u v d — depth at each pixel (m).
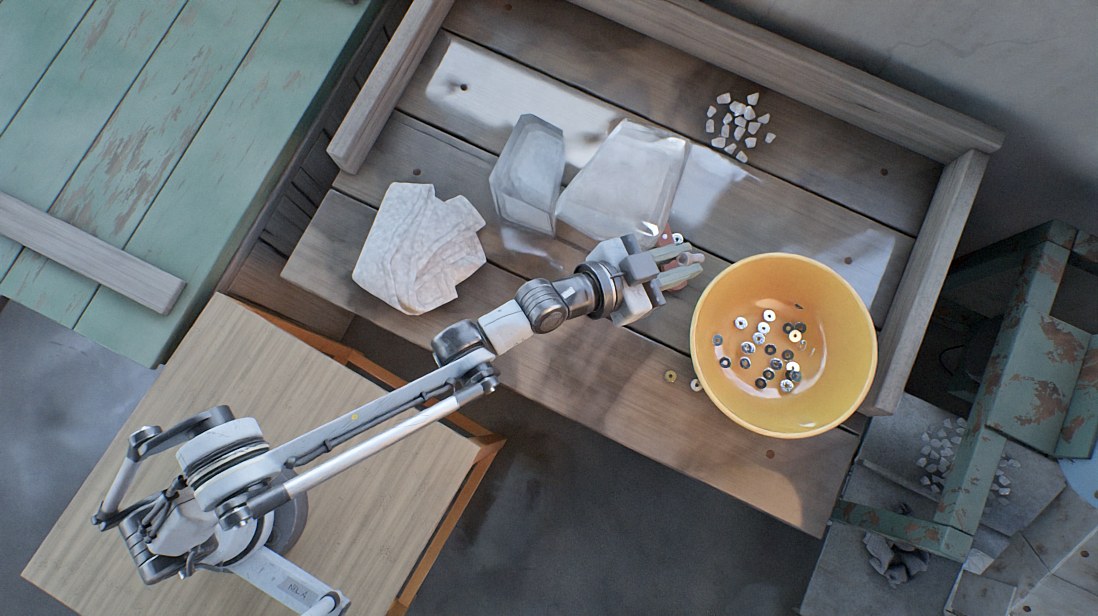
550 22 1.042
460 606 1.583
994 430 0.906
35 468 1.635
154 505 0.667
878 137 1.010
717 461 0.913
